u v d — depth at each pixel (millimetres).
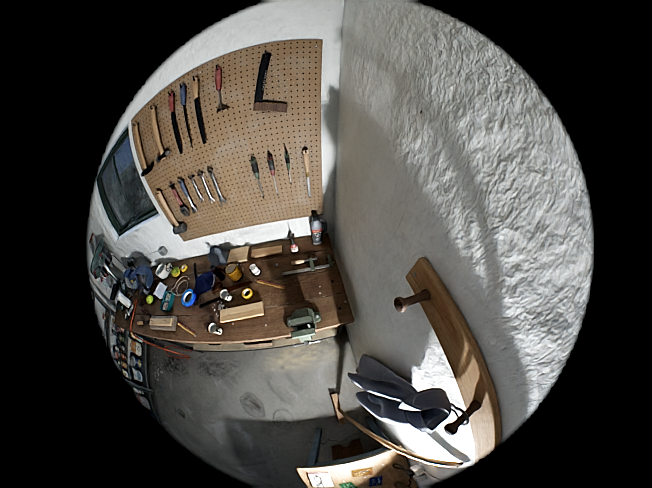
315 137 588
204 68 175
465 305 173
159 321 465
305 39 237
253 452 417
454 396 161
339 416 785
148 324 442
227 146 488
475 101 86
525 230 84
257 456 389
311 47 275
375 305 535
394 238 347
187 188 531
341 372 1129
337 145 649
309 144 606
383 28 108
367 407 427
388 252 386
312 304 726
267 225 905
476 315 152
